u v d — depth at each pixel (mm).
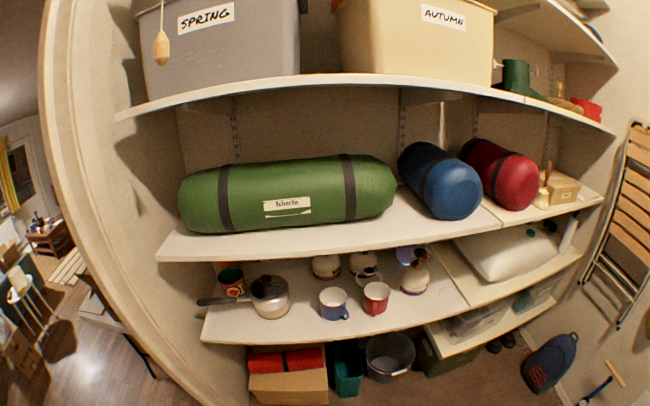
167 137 684
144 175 554
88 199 333
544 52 703
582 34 335
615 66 355
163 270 607
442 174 547
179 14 323
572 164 847
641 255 301
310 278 915
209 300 661
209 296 916
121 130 440
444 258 959
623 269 456
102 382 839
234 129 777
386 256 1010
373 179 558
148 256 541
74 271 1772
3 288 610
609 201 590
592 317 607
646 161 281
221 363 861
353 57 508
